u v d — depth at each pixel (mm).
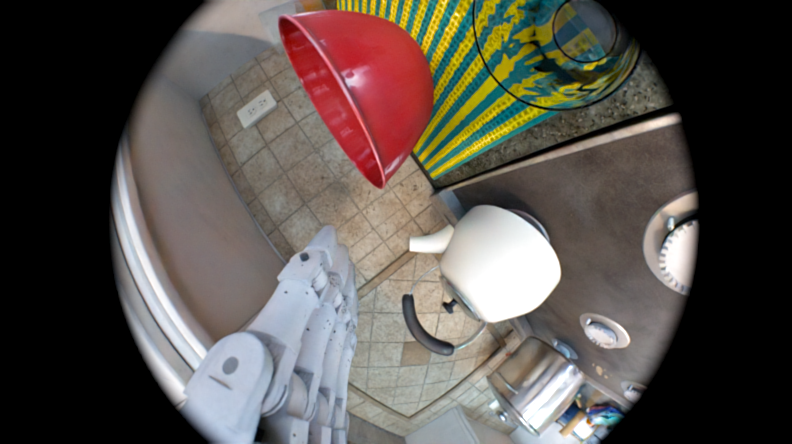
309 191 394
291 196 383
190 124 240
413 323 234
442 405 489
